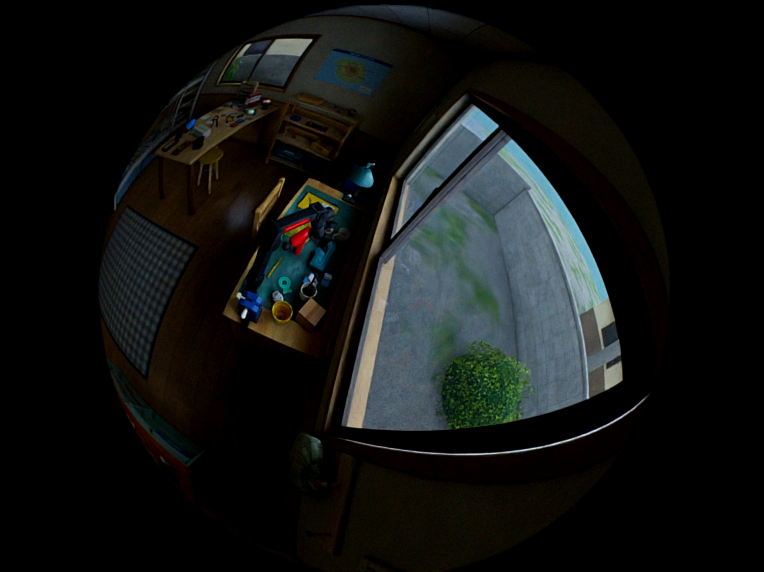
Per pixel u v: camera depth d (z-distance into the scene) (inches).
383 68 63.65
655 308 3.24
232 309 40.30
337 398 33.54
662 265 2.78
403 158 71.65
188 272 60.76
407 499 11.37
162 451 14.47
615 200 6.38
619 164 5.54
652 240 3.67
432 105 76.96
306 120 85.22
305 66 61.18
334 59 59.13
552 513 2.80
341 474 18.90
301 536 18.11
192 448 34.70
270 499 41.42
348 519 14.31
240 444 47.87
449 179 32.85
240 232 78.32
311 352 45.45
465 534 5.85
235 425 50.27
